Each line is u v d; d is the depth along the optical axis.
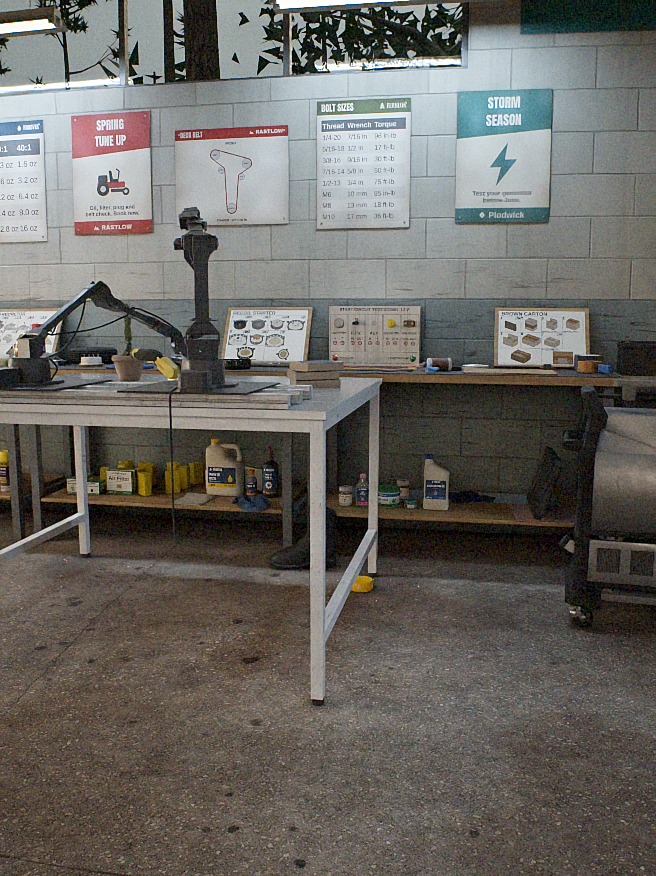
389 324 3.868
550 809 1.762
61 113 4.170
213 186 4.079
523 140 3.771
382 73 3.845
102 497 3.886
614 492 2.749
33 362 2.384
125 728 2.117
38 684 2.367
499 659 2.566
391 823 1.716
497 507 3.707
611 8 3.606
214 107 4.019
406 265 3.971
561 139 3.744
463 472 4.082
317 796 1.817
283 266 4.084
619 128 3.689
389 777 1.895
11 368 2.321
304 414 2.117
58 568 3.485
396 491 3.695
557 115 3.730
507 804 1.783
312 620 2.215
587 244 3.799
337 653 2.615
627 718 2.171
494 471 4.052
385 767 1.939
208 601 3.093
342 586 2.635
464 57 3.834
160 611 2.982
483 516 3.537
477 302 3.936
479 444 4.045
